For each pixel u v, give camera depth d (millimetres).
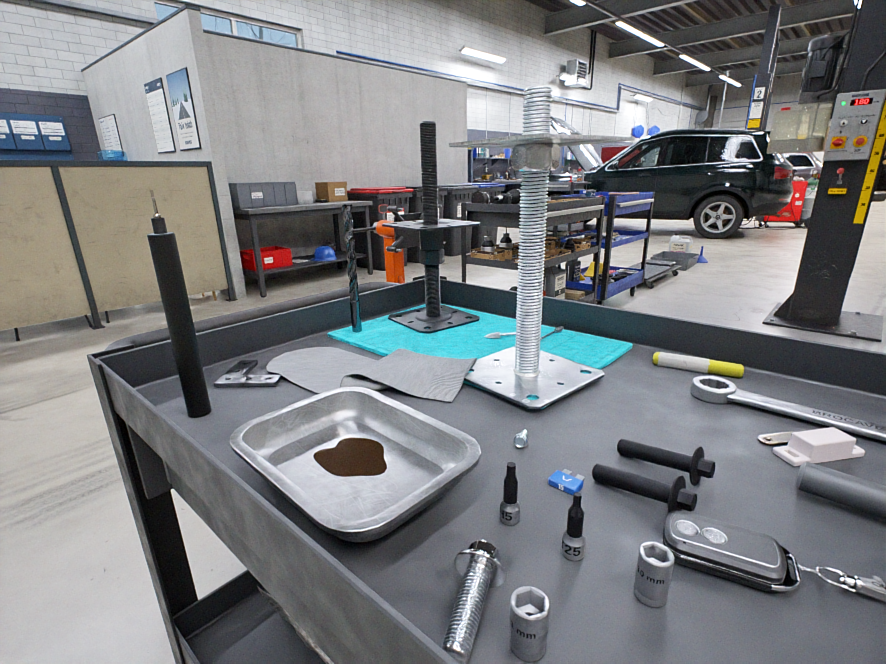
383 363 464
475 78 10658
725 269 5148
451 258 6217
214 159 3971
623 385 441
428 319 619
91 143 5811
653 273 4497
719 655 195
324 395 366
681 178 7371
